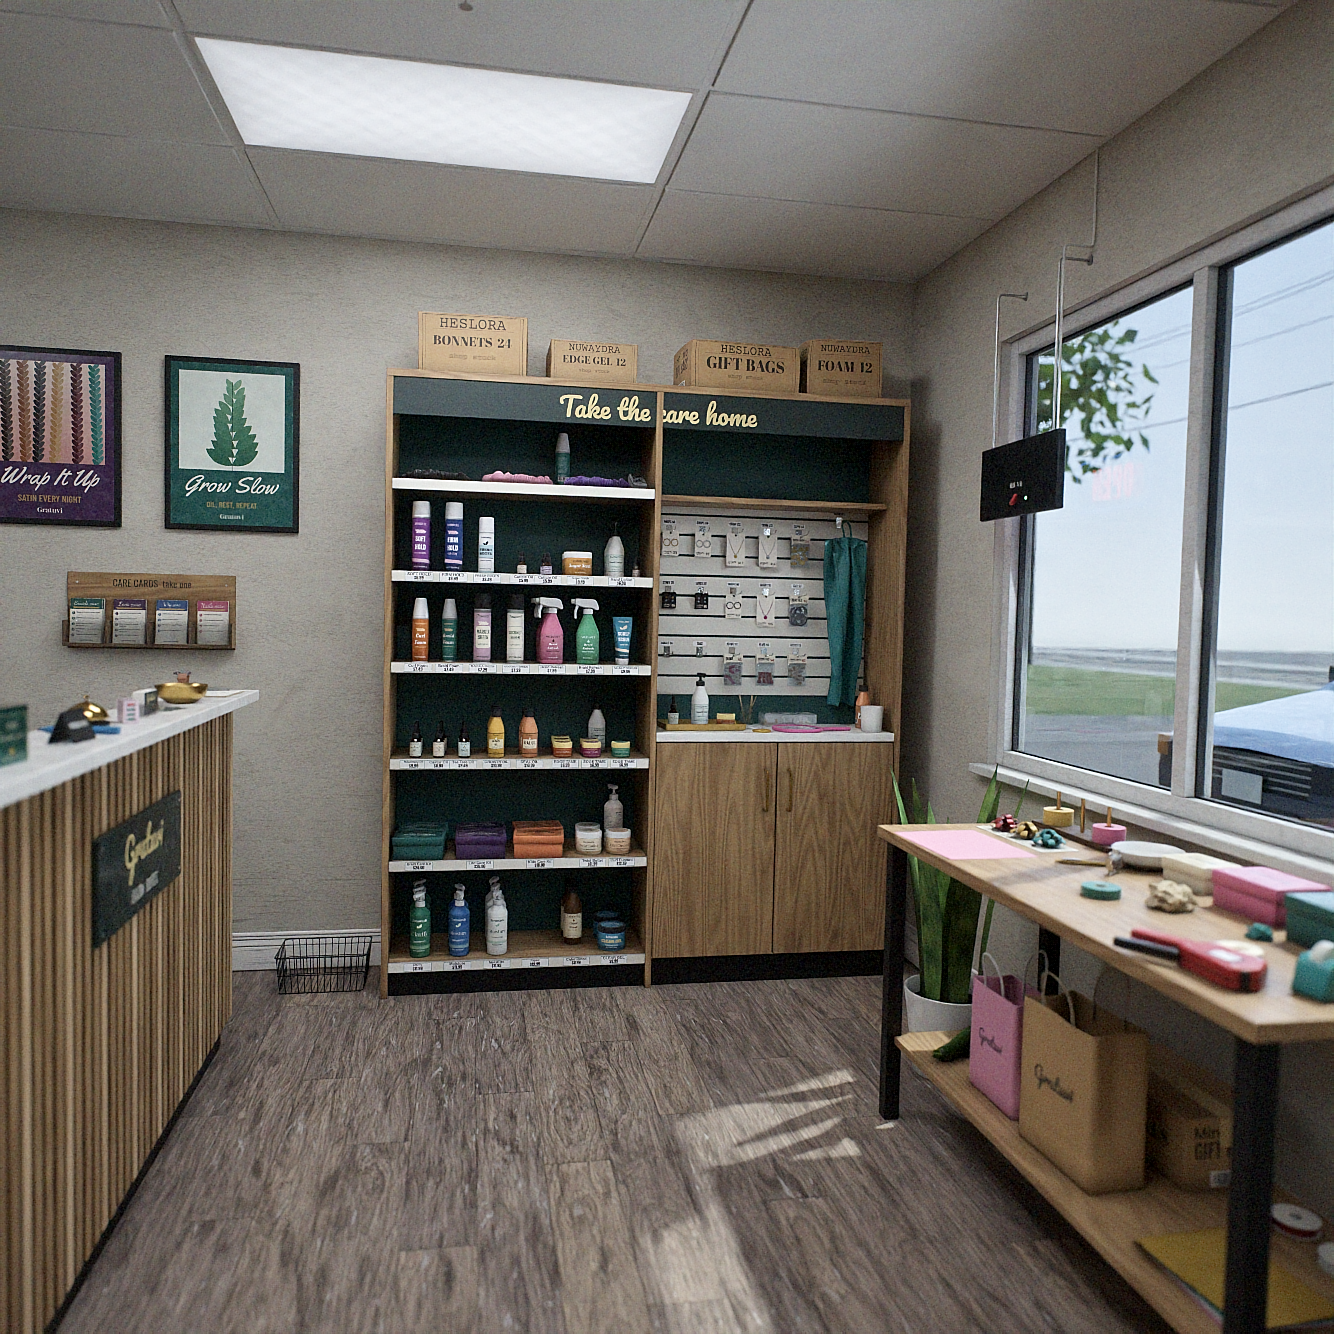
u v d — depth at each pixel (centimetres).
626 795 392.2
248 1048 307.1
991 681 343.4
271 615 369.0
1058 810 271.4
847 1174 244.6
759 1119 270.5
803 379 374.6
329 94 265.5
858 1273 207.6
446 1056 304.6
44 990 171.5
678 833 363.1
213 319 360.8
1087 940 180.6
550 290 380.7
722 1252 213.5
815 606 400.7
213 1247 211.5
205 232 359.0
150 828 222.7
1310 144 213.8
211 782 281.3
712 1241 217.2
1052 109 264.8
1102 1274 209.0
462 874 382.7
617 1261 209.8
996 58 241.5
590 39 237.2
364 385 370.8
